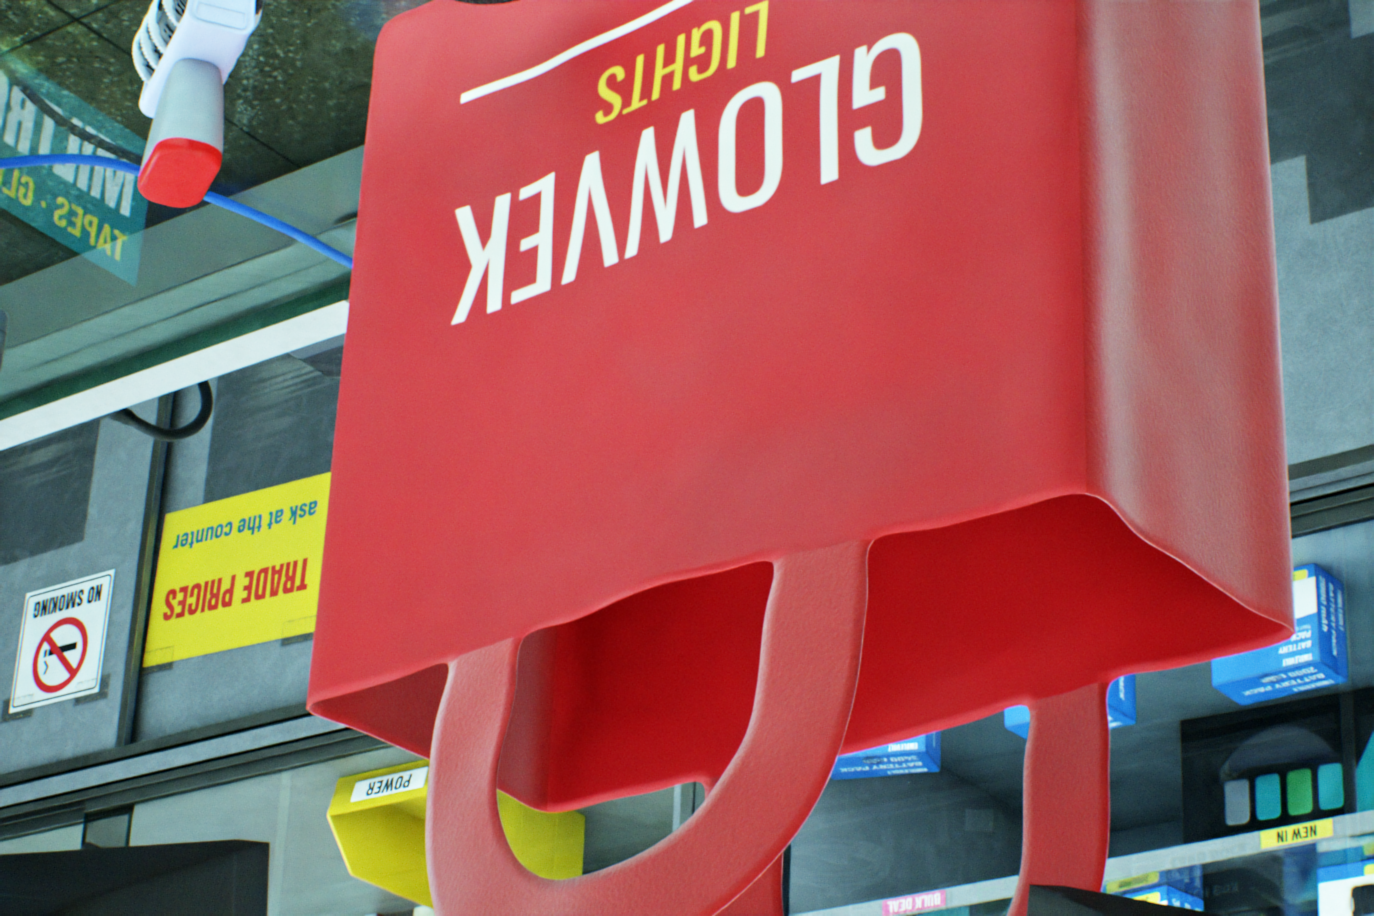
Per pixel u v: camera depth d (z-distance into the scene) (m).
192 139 0.792
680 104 0.775
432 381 0.802
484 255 0.807
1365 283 1.973
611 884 0.665
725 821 0.657
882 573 0.815
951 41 0.724
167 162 0.795
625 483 0.740
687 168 0.764
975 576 0.790
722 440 0.722
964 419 0.679
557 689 0.870
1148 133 0.724
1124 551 0.760
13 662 2.719
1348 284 1.981
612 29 0.810
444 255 0.817
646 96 0.787
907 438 0.686
